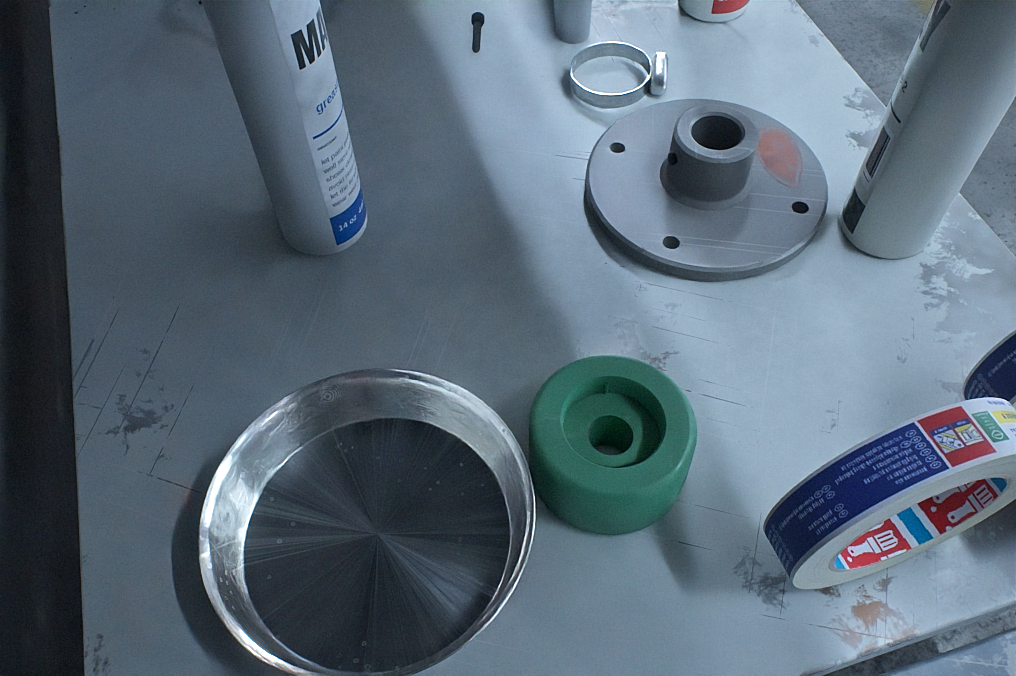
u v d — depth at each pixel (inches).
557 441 16.09
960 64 16.37
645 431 16.82
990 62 16.10
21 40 28.97
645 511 16.11
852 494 13.21
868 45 37.13
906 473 12.90
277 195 19.56
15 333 21.31
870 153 19.42
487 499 16.87
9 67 26.87
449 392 17.03
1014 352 15.48
